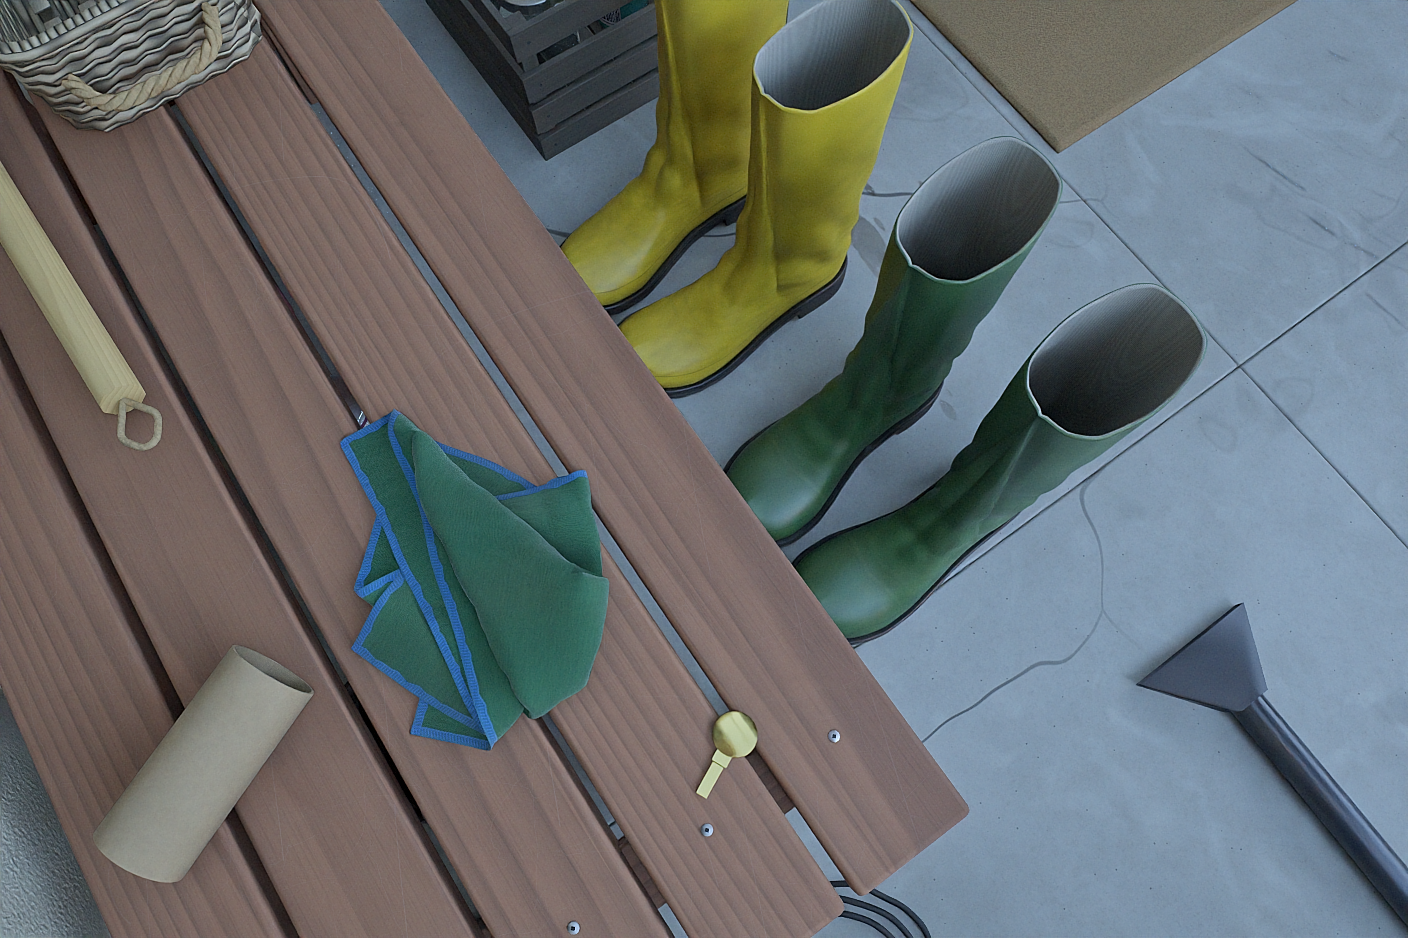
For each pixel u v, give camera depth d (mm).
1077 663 901
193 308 525
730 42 772
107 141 560
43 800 491
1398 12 1140
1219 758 872
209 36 520
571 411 503
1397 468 958
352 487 491
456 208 542
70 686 460
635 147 1088
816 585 875
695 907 427
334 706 456
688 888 430
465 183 548
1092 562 931
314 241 537
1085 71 1108
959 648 907
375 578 474
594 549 468
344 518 486
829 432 889
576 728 452
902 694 894
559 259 531
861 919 829
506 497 481
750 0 738
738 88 836
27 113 576
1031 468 670
